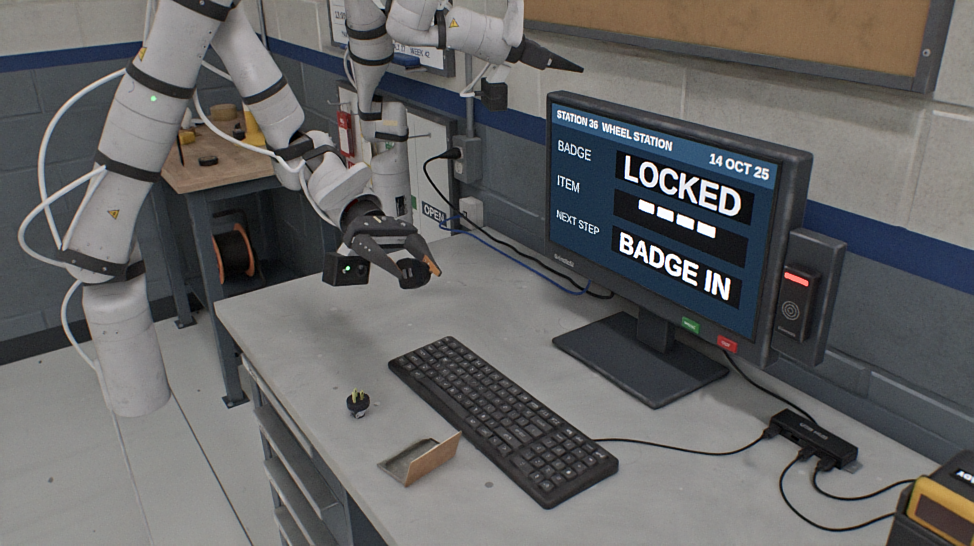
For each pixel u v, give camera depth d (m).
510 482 1.028
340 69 2.455
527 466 1.027
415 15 1.188
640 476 1.032
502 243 1.777
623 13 1.315
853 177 1.061
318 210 1.153
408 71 1.903
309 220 3.121
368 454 1.089
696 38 1.197
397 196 1.763
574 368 1.284
